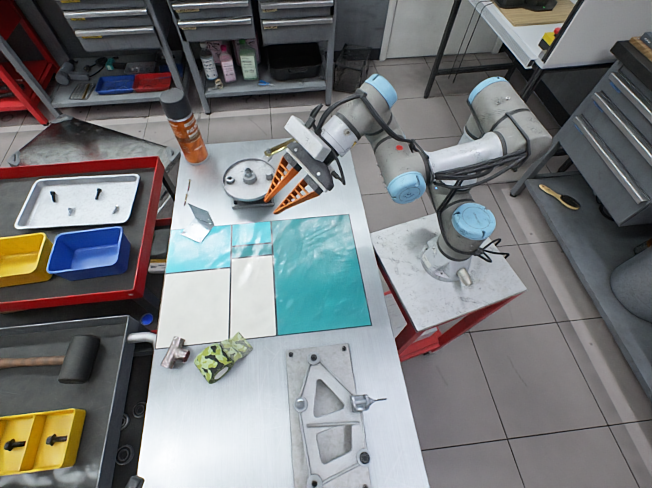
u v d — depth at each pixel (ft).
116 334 2.521
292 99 8.205
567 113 7.470
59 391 2.313
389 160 1.879
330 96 7.831
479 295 2.760
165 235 4.236
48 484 2.040
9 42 7.729
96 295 2.557
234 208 2.782
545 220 6.325
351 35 8.456
